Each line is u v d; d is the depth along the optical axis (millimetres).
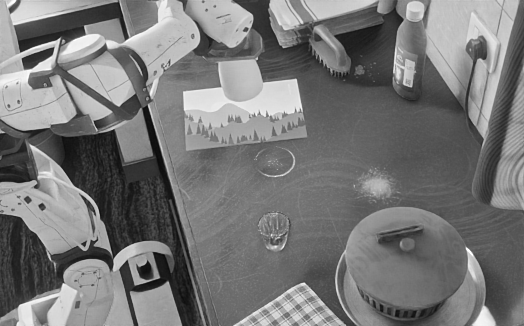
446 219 1708
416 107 1938
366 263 1519
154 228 2775
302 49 2110
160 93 2033
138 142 2794
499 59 1675
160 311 2329
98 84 1121
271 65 2076
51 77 1110
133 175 2900
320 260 1660
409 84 1915
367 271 1509
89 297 1965
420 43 1819
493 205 1587
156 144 3044
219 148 1891
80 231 1795
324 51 2044
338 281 1599
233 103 1989
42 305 2223
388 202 1749
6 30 1401
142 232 2767
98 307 2090
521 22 1258
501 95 1386
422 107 1937
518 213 1706
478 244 1660
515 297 1571
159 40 1174
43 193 1687
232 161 1861
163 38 1181
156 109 1996
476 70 1797
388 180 1791
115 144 3059
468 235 1677
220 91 2021
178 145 1907
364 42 2112
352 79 2020
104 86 1123
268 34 2161
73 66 1101
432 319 1546
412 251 1522
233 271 1656
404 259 1512
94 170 2976
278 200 1774
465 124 1890
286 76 2044
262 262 1666
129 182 2921
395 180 1790
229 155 1874
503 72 1367
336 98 1978
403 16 2032
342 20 2133
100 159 3011
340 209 1745
